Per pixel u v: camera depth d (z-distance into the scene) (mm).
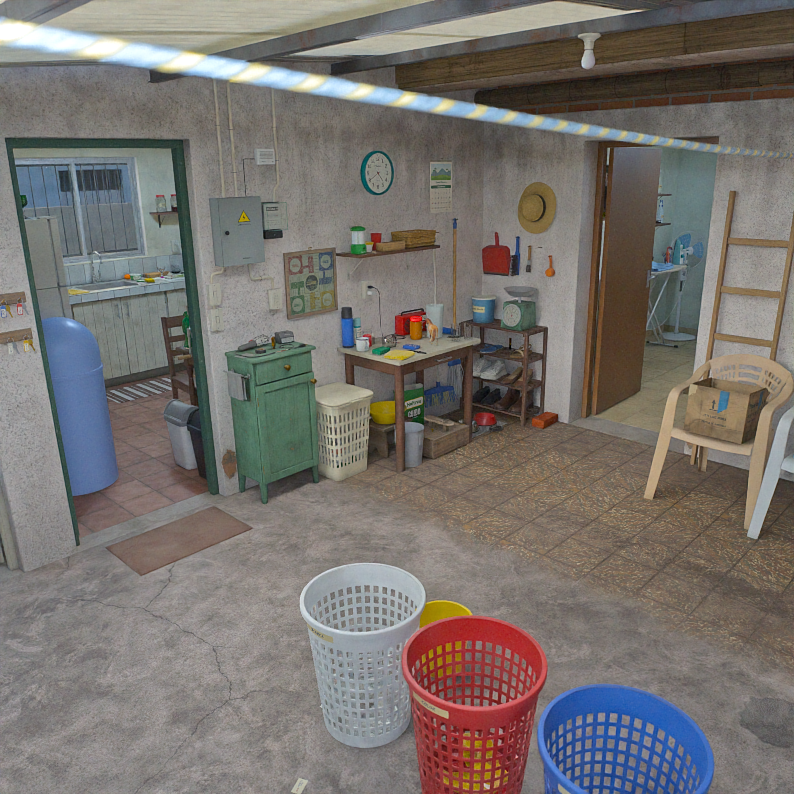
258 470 4061
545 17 2909
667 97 4396
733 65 3805
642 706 1870
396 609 2516
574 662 2733
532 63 3789
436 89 4500
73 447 4165
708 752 1661
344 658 2193
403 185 4740
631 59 3441
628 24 2891
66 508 3511
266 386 3915
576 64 3645
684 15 2735
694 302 7969
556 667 2707
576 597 3154
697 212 7704
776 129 3872
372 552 3566
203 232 3744
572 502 4061
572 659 2750
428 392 5300
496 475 4443
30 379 3257
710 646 2802
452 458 4720
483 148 5258
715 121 4087
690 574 3310
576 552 3527
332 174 4287
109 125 3272
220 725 2446
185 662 2771
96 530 3830
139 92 3340
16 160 6010
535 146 4958
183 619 3044
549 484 4300
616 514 3908
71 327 4087
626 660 2736
